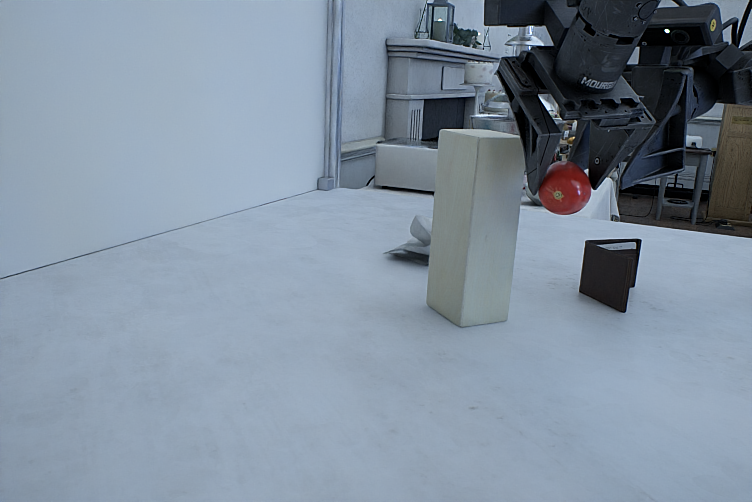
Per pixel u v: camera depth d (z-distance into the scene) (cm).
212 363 60.8
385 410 53.8
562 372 62.3
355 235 110.9
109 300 75.6
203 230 109.6
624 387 59.7
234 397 54.7
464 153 69.0
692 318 78.4
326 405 54.1
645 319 77.4
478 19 414.0
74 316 70.4
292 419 51.7
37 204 84.5
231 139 119.8
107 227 95.8
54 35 83.2
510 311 78.0
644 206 627.7
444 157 72.6
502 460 47.4
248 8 118.8
